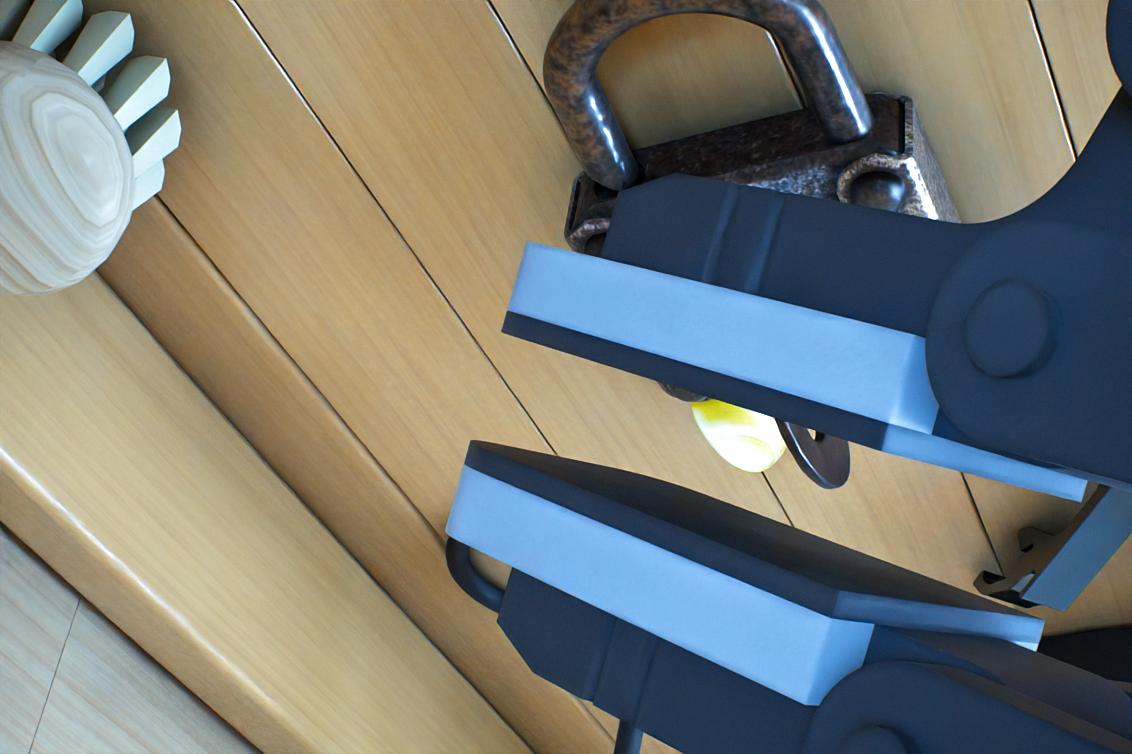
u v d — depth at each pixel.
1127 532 0.357
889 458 0.369
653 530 0.102
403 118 0.308
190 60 0.303
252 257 0.345
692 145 0.296
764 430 0.335
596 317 0.110
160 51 0.302
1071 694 0.091
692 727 0.102
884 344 0.092
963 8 0.271
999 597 0.388
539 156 0.311
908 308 0.096
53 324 0.336
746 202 0.107
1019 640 0.104
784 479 0.380
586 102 0.280
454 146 0.312
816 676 0.092
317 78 0.303
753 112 0.296
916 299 0.096
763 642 0.094
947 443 0.095
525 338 0.114
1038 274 0.084
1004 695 0.083
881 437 0.091
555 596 0.114
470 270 0.339
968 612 0.100
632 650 0.107
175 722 0.384
